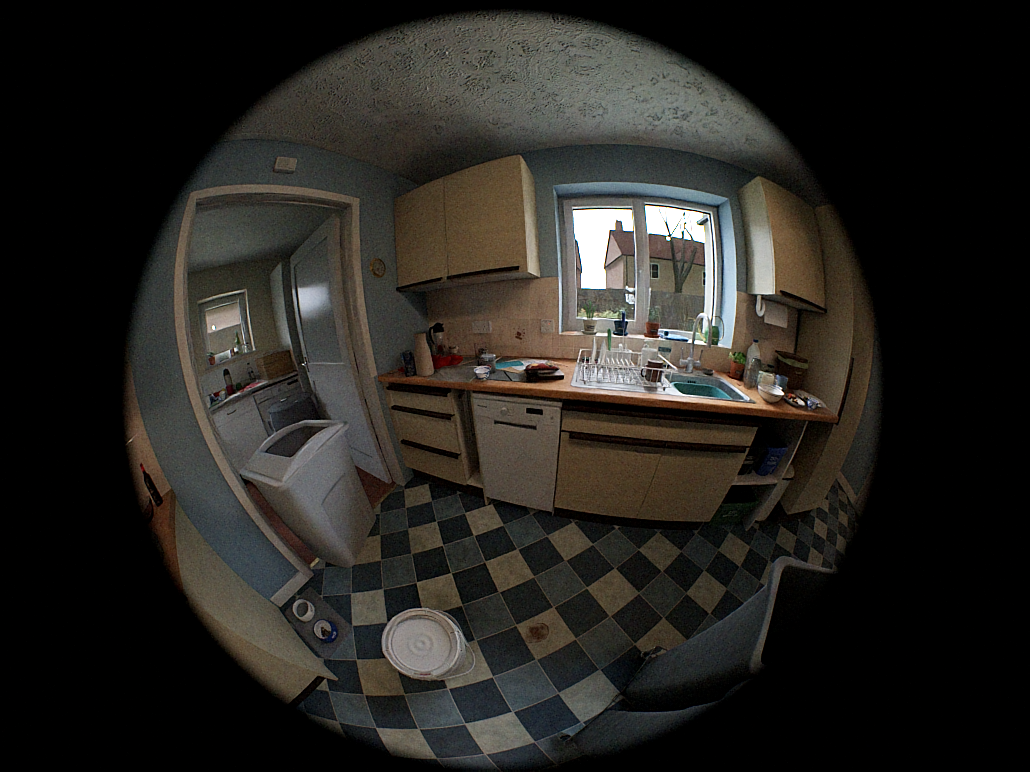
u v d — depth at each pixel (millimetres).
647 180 858
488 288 1506
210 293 1019
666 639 466
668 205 1002
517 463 1197
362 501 1184
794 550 419
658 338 1261
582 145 893
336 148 613
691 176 714
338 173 738
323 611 613
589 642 579
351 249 1018
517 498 1302
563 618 719
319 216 1325
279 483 611
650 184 868
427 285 1344
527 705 323
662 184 830
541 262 1321
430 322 1783
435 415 1277
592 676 414
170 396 238
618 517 1160
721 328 1125
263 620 265
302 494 719
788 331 750
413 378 1254
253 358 1741
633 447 933
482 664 526
